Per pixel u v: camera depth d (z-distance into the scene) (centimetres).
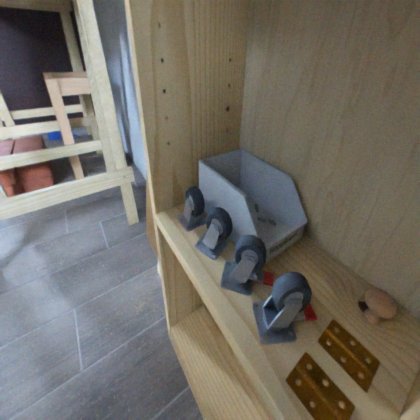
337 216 30.1
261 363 20.8
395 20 20.5
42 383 48.9
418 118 20.8
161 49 28.7
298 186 34.4
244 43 35.9
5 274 70.8
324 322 24.2
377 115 23.5
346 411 18.2
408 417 16.3
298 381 19.8
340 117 26.7
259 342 22.3
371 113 23.9
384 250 26.1
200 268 29.3
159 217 37.5
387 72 21.9
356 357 21.1
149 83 29.4
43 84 178.6
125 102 118.4
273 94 34.2
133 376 50.6
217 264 30.0
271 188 37.5
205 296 26.5
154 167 34.6
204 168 35.5
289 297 21.2
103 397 47.4
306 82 29.2
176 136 34.9
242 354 21.5
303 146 31.9
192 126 35.9
